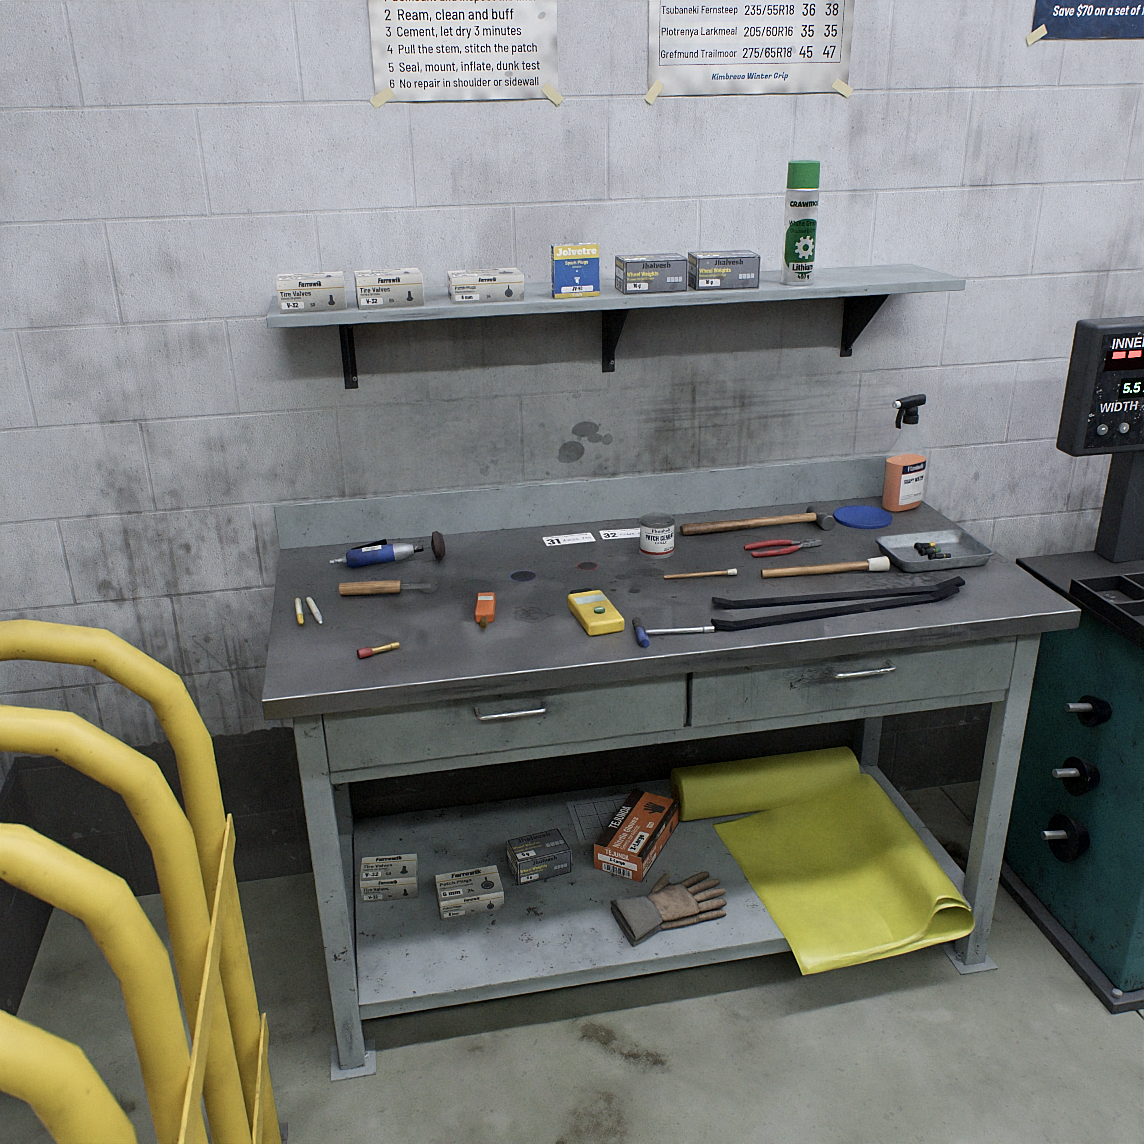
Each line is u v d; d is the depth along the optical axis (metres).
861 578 2.206
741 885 2.462
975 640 2.099
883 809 2.566
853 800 2.624
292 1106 2.142
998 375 2.615
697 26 2.182
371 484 2.422
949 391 2.607
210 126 2.088
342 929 2.076
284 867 2.766
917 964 2.456
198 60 2.042
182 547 2.395
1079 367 2.262
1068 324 2.598
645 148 2.257
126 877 2.690
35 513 2.306
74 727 1.334
